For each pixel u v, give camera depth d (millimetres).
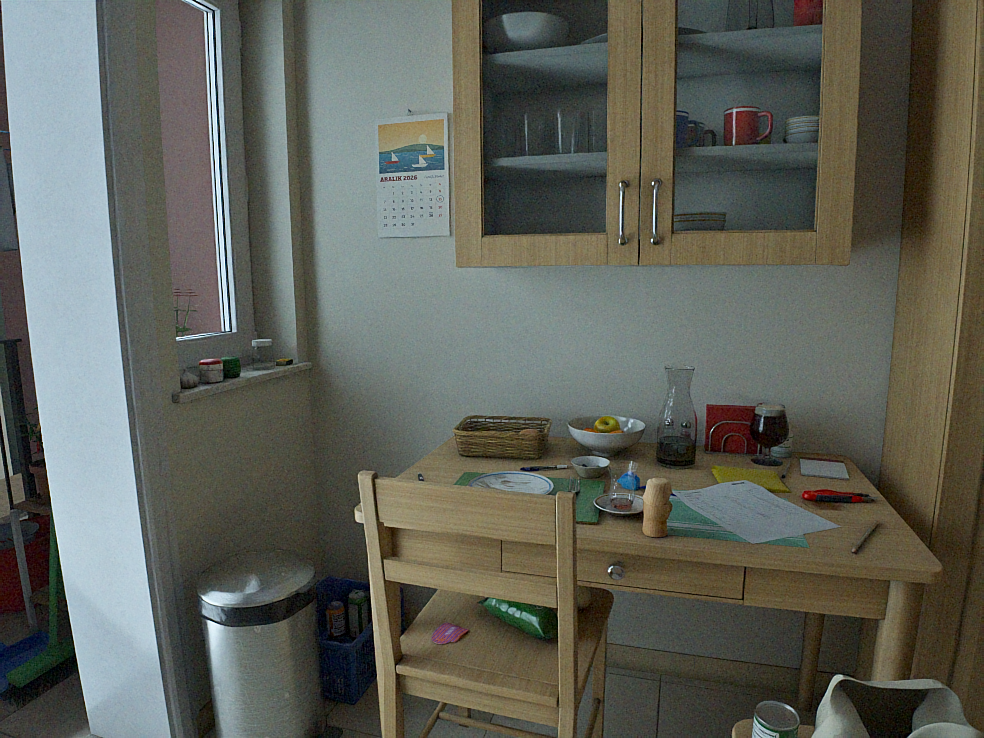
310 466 2135
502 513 1061
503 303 1871
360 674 1808
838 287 1600
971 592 1256
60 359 1432
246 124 1960
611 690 1835
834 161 1279
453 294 1912
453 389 1962
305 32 1916
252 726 1476
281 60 1890
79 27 1271
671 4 1320
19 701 1748
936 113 1304
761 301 1661
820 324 1627
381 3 1831
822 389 1651
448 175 1850
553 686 1169
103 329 1377
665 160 1377
